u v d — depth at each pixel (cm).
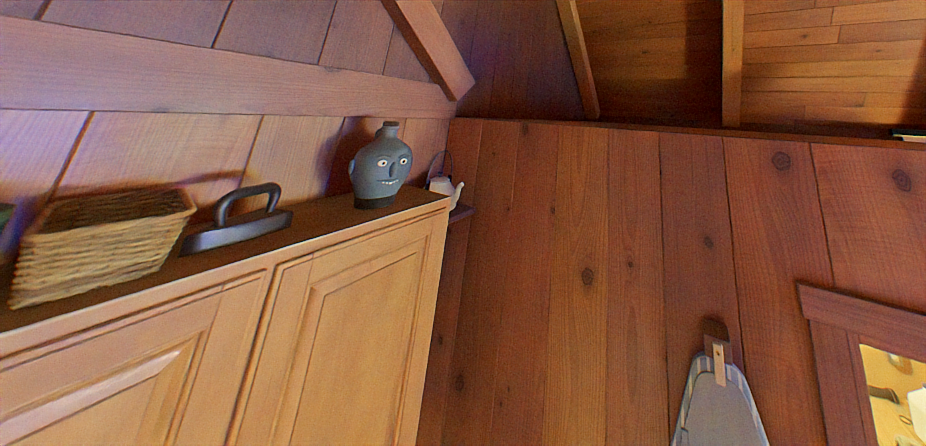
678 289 74.7
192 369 42.4
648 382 72.5
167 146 58.8
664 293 76.1
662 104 266.8
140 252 41.8
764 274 67.9
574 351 82.0
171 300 41.5
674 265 76.5
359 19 95.5
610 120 286.3
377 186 75.9
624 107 286.3
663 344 73.1
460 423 91.4
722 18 197.4
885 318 56.6
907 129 189.2
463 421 91.2
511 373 88.3
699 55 229.6
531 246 96.2
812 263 64.7
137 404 38.0
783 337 63.7
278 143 74.8
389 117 100.4
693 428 62.5
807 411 59.4
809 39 194.2
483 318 97.2
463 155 120.5
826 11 182.7
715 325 68.2
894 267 59.1
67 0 50.1
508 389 87.5
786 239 67.8
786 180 70.6
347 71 88.6
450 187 108.1
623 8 234.9
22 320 33.6
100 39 51.2
